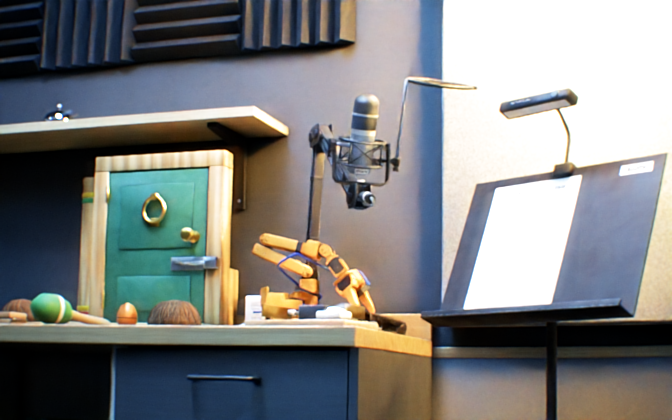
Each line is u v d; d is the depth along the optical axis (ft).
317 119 9.135
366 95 7.445
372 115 7.437
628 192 6.640
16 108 10.075
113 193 8.793
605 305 6.141
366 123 7.436
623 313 6.153
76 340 7.272
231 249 9.187
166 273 8.539
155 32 9.607
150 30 9.603
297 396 6.814
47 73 10.029
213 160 8.560
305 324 7.156
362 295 8.127
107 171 8.838
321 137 8.508
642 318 7.897
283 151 9.182
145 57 9.651
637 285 6.242
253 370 6.928
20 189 9.920
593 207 6.786
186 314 7.338
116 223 8.742
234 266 9.154
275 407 6.846
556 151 8.283
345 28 9.071
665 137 8.048
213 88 9.474
